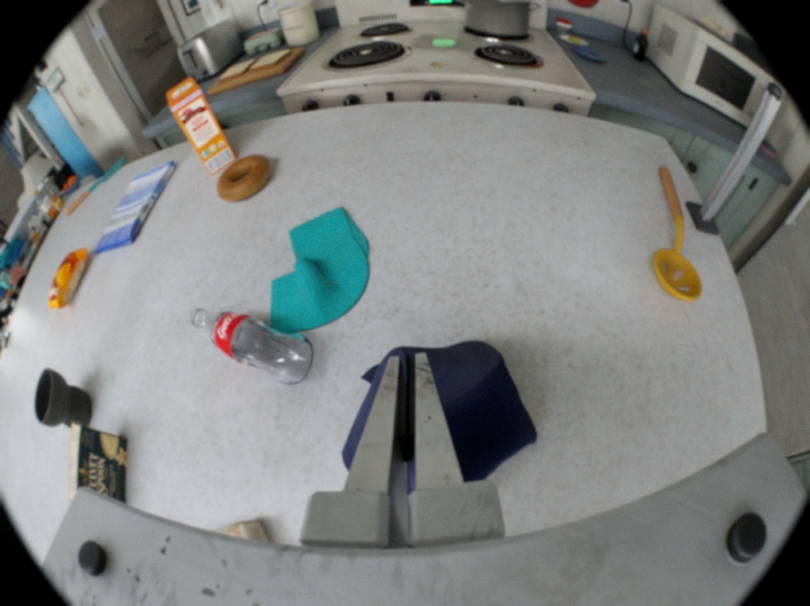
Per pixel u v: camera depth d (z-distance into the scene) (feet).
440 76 1.944
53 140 3.853
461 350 0.619
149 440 1.040
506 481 0.902
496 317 1.144
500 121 1.674
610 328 1.076
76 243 1.806
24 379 1.261
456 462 0.188
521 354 1.076
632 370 0.997
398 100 2.231
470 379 0.666
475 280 1.217
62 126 3.597
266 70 2.264
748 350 0.924
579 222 1.298
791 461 1.377
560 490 0.863
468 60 2.063
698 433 0.841
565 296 1.152
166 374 1.169
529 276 1.203
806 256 1.320
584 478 0.866
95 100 3.355
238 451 1.011
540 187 1.406
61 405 0.876
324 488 0.943
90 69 2.635
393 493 0.190
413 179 1.487
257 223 1.475
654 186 1.382
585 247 1.239
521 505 0.861
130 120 4.281
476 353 0.715
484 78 1.898
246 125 1.993
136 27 5.134
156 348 1.231
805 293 1.375
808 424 1.107
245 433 1.040
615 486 0.833
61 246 1.875
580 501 0.835
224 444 1.025
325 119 1.847
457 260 1.262
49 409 0.795
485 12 2.104
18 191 6.425
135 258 1.527
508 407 0.969
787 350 1.647
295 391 1.095
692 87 1.756
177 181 1.808
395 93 2.173
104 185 2.156
